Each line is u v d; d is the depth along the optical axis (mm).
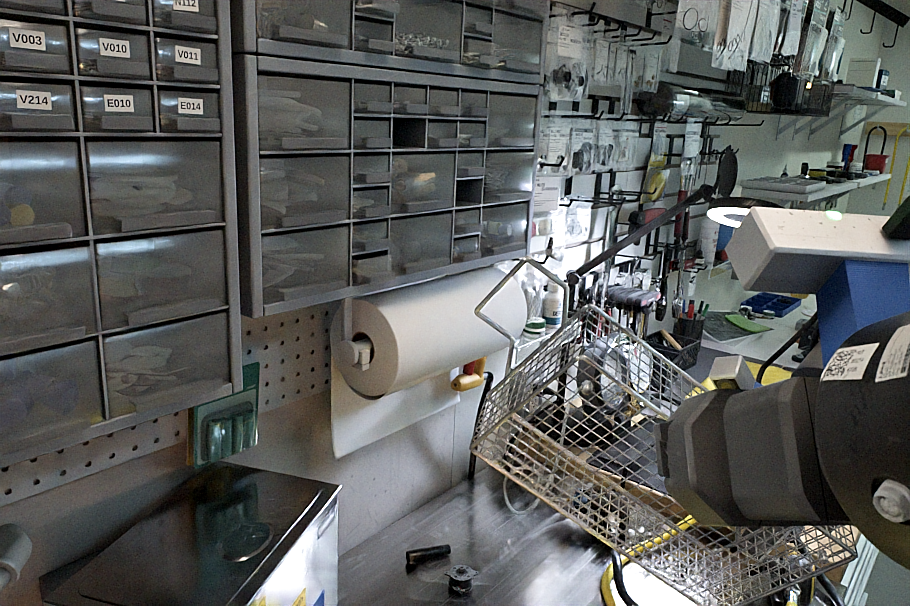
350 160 722
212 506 766
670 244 1789
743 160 2308
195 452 784
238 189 642
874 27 3514
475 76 848
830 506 238
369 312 836
